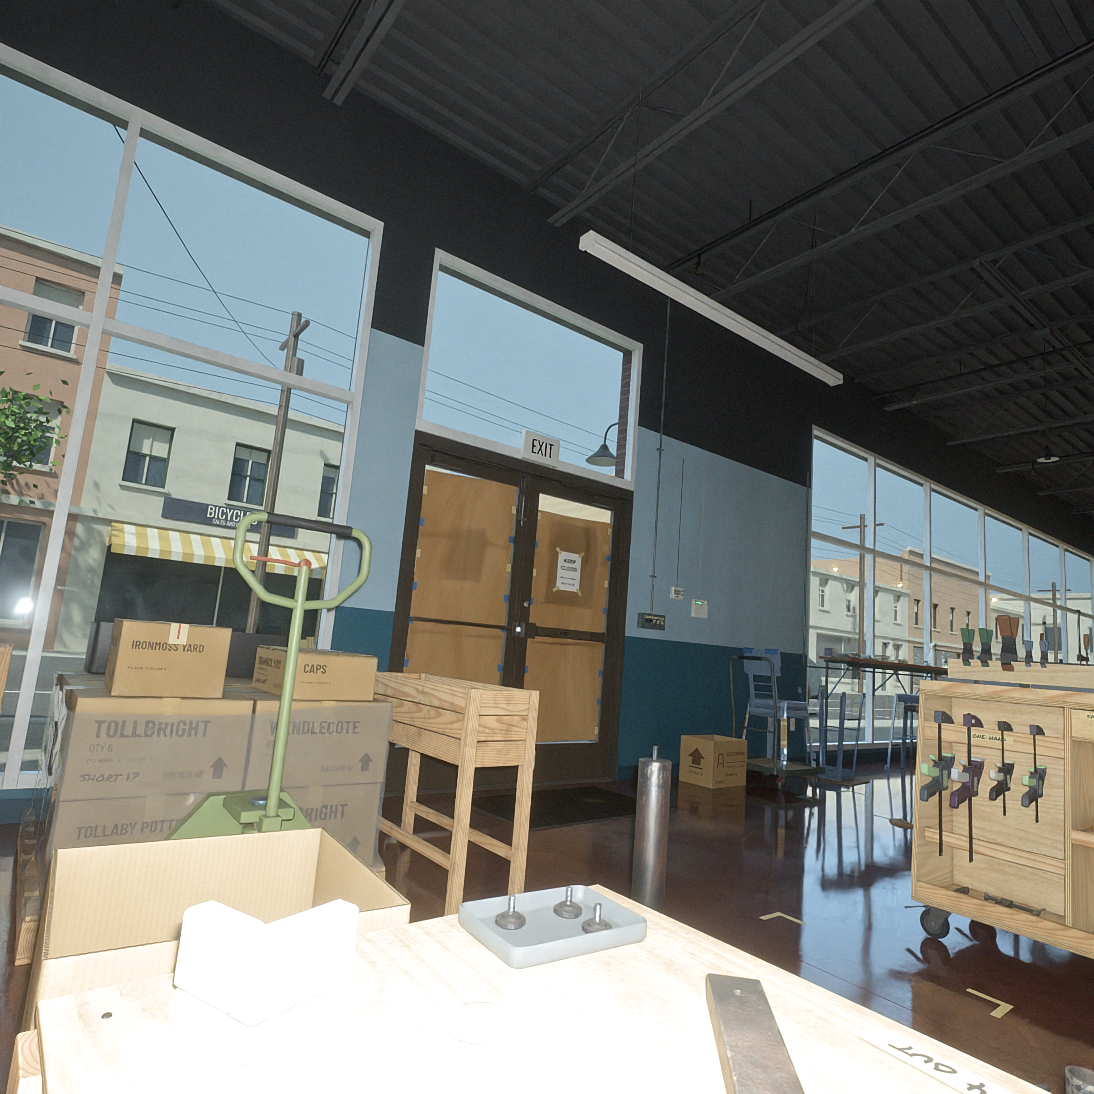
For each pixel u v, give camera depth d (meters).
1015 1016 1.913
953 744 2.714
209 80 3.636
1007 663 2.596
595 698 5.113
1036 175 4.415
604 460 6.328
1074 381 7.281
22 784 2.965
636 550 5.358
